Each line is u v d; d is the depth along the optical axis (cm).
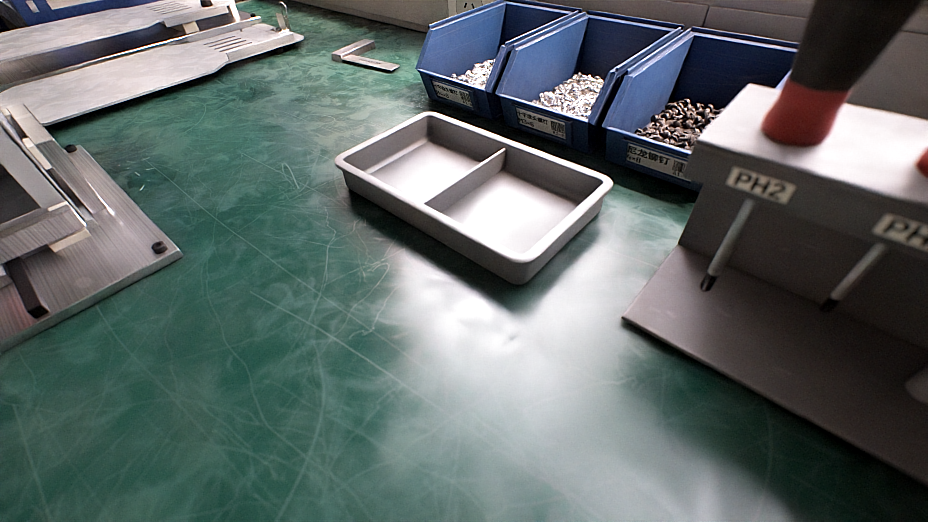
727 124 18.1
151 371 23.7
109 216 33.3
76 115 47.0
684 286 25.7
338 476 19.2
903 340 22.4
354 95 50.3
